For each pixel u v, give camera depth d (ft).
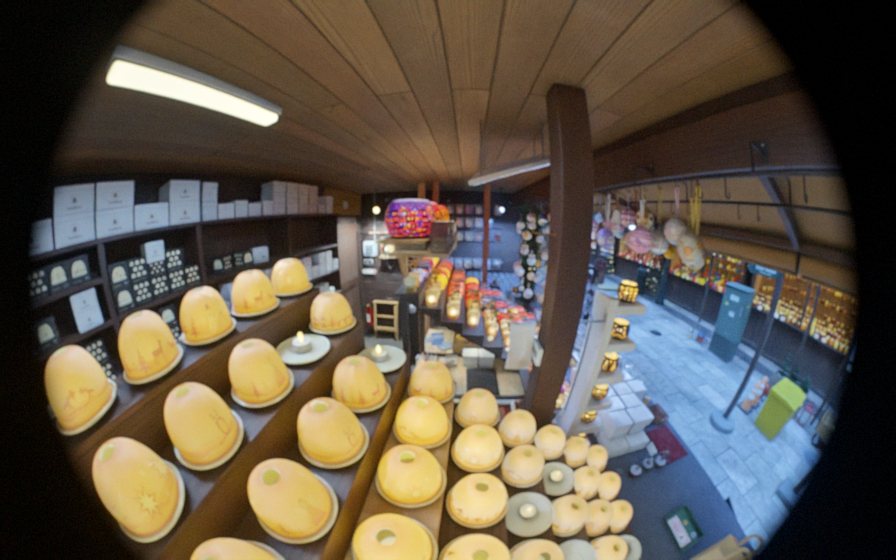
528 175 6.276
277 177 5.078
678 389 6.739
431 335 8.086
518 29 0.913
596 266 10.036
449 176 7.329
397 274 12.449
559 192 1.871
